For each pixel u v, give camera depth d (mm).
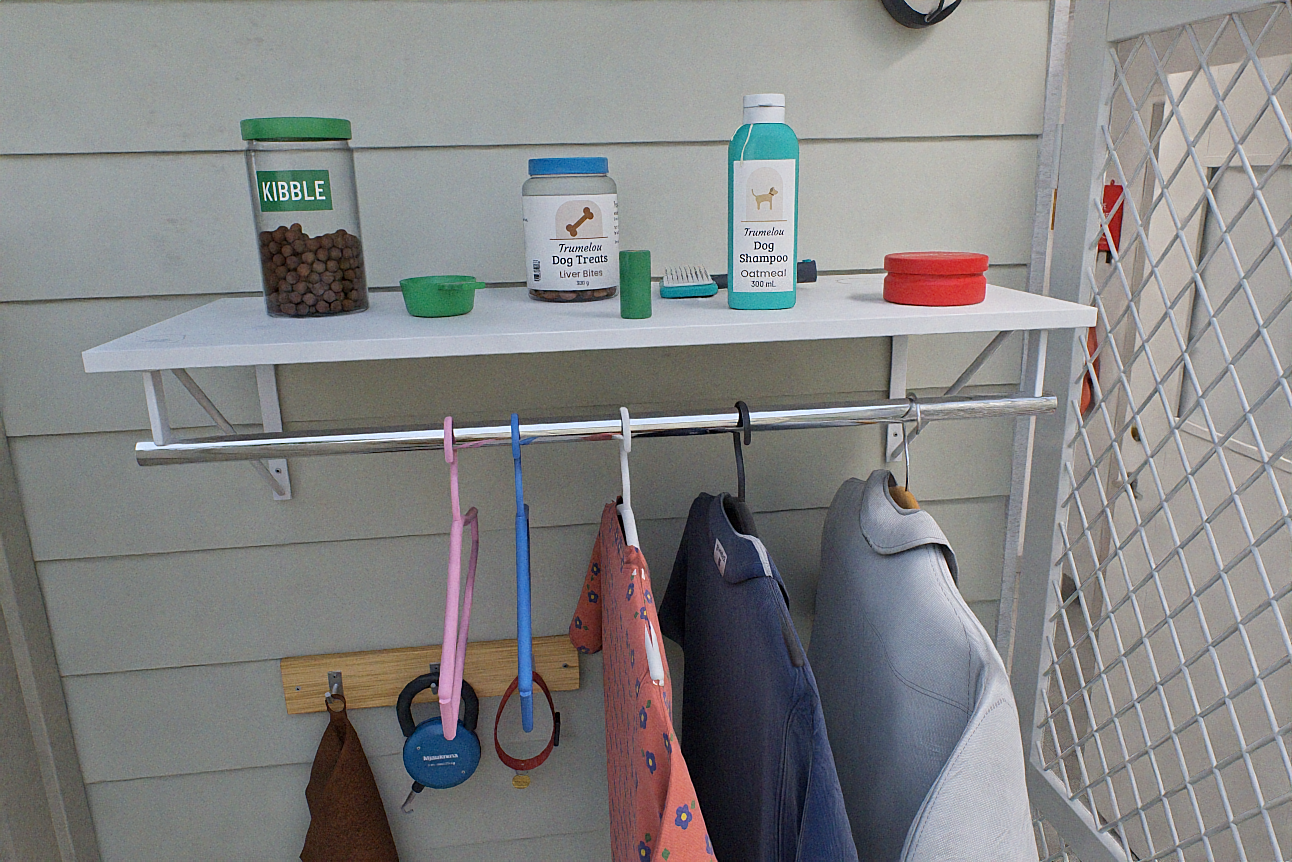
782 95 844
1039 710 1322
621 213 1137
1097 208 1120
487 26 1064
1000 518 1324
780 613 761
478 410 1176
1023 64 1151
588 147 1116
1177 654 1023
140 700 1230
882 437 1264
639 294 844
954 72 1143
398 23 1052
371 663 1230
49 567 1169
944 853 686
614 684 957
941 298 880
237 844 1302
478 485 1207
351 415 1157
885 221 1181
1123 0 1041
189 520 1169
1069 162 1160
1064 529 1237
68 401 1111
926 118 1150
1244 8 871
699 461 1238
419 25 1055
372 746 1286
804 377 1222
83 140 1036
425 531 1211
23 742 1134
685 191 1142
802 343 1212
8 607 1106
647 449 1226
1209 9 914
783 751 721
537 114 1091
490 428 830
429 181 1101
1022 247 1212
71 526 1152
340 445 814
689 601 1098
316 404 1149
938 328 838
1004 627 1363
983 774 696
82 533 1156
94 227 1065
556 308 937
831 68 1123
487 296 1050
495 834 1350
